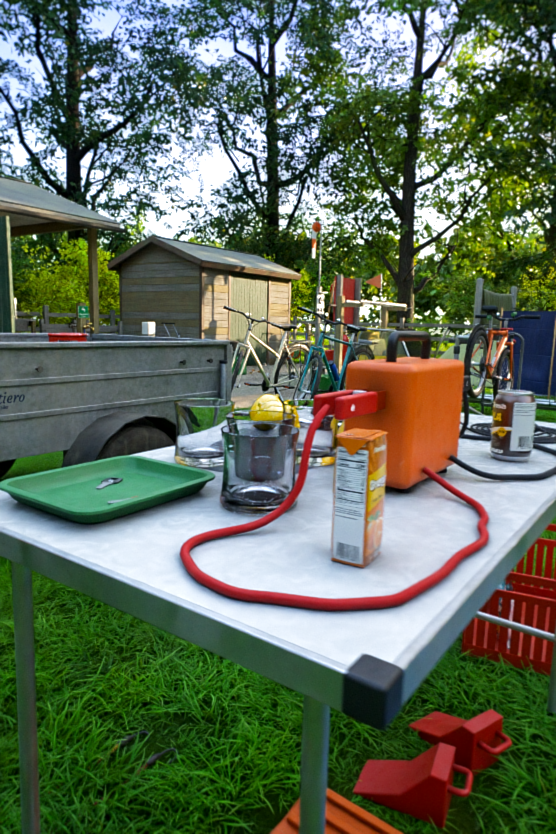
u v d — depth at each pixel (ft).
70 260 49.090
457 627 1.518
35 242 50.307
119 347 7.828
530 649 5.217
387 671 1.211
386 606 1.478
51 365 7.037
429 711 4.651
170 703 4.617
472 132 52.777
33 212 24.404
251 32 54.424
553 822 3.619
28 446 6.913
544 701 4.772
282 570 1.701
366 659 1.253
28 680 2.394
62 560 1.764
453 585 1.634
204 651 5.266
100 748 3.961
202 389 9.244
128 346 7.889
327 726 1.540
